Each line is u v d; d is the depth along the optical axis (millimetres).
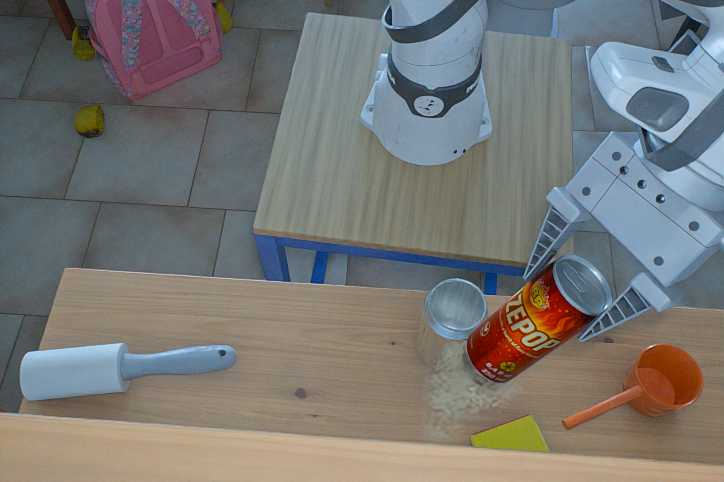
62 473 289
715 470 290
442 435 733
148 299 812
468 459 293
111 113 1955
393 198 922
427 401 752
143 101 1977
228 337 788
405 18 765
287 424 739
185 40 1906
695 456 723
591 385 761
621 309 472
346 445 295
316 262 1566
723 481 288
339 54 1052
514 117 991
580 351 781
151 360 738
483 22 785
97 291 817
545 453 295
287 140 970
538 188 930
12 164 1866
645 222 443
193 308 806
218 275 1700
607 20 2143
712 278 1698
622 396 695
